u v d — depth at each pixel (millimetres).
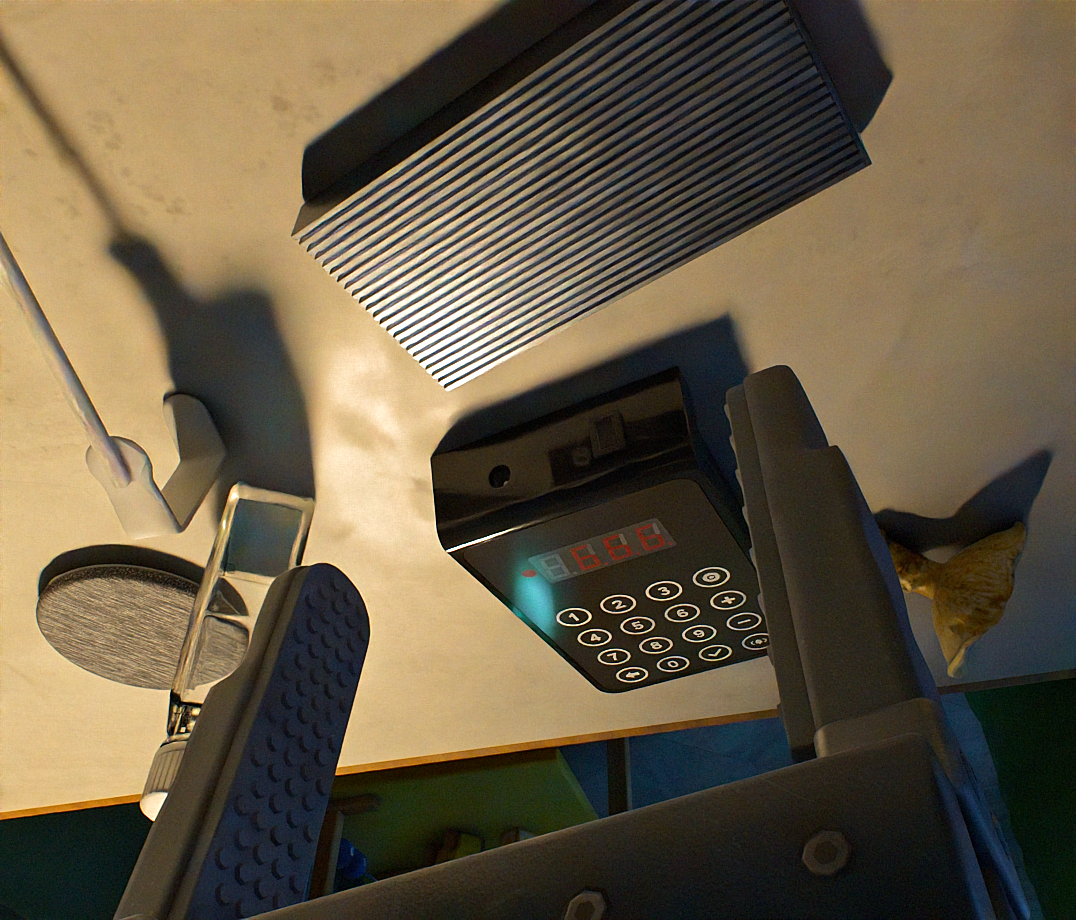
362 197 268
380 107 265
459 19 248
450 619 436
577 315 294
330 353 327
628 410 329
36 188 285
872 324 316
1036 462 360
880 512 381
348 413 347
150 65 258
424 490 376
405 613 434
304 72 259
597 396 338
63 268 304
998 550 365
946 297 308
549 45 245
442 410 345
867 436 352
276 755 153
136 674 452
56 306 315
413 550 402
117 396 343
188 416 343
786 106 246
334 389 339
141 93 264
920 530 388
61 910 951
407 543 399
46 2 247
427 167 261
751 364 328
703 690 476
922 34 249
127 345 326
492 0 245
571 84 242
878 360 326
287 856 147
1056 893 866
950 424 347
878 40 251
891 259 298
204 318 318
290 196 285
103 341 325
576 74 240
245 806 142
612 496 324
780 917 73
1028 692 923
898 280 303
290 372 334
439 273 285
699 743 2380
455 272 282
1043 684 904
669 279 304
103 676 454
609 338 321
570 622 387
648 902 79
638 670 421
